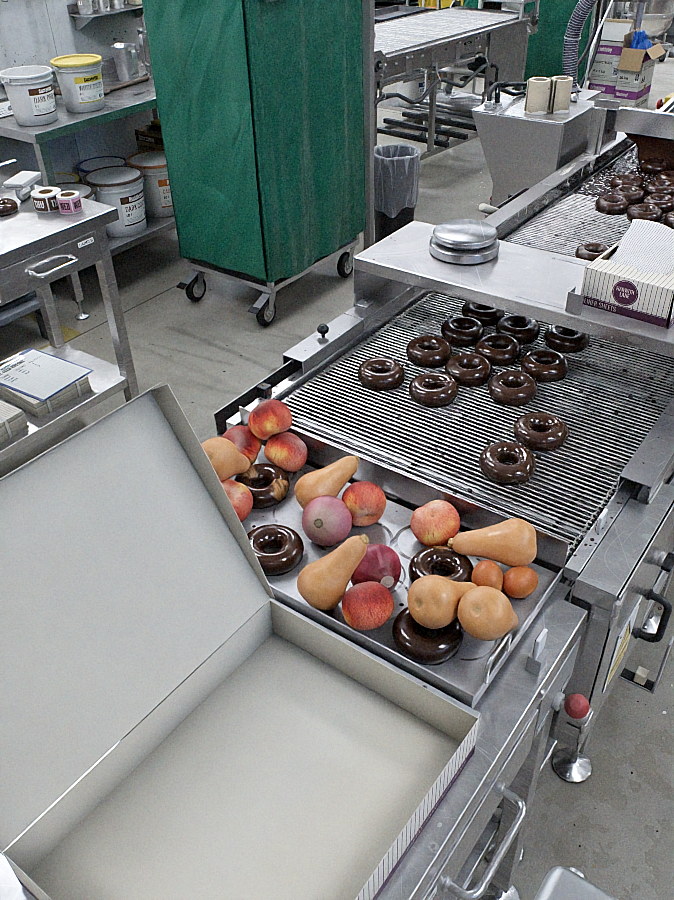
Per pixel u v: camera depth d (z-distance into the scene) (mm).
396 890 822
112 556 915
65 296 3934
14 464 2853
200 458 986
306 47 3164
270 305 3591
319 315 3710
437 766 928
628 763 1872
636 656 2117
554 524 1215
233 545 1029
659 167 2450
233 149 3199
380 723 975
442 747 947
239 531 1018
